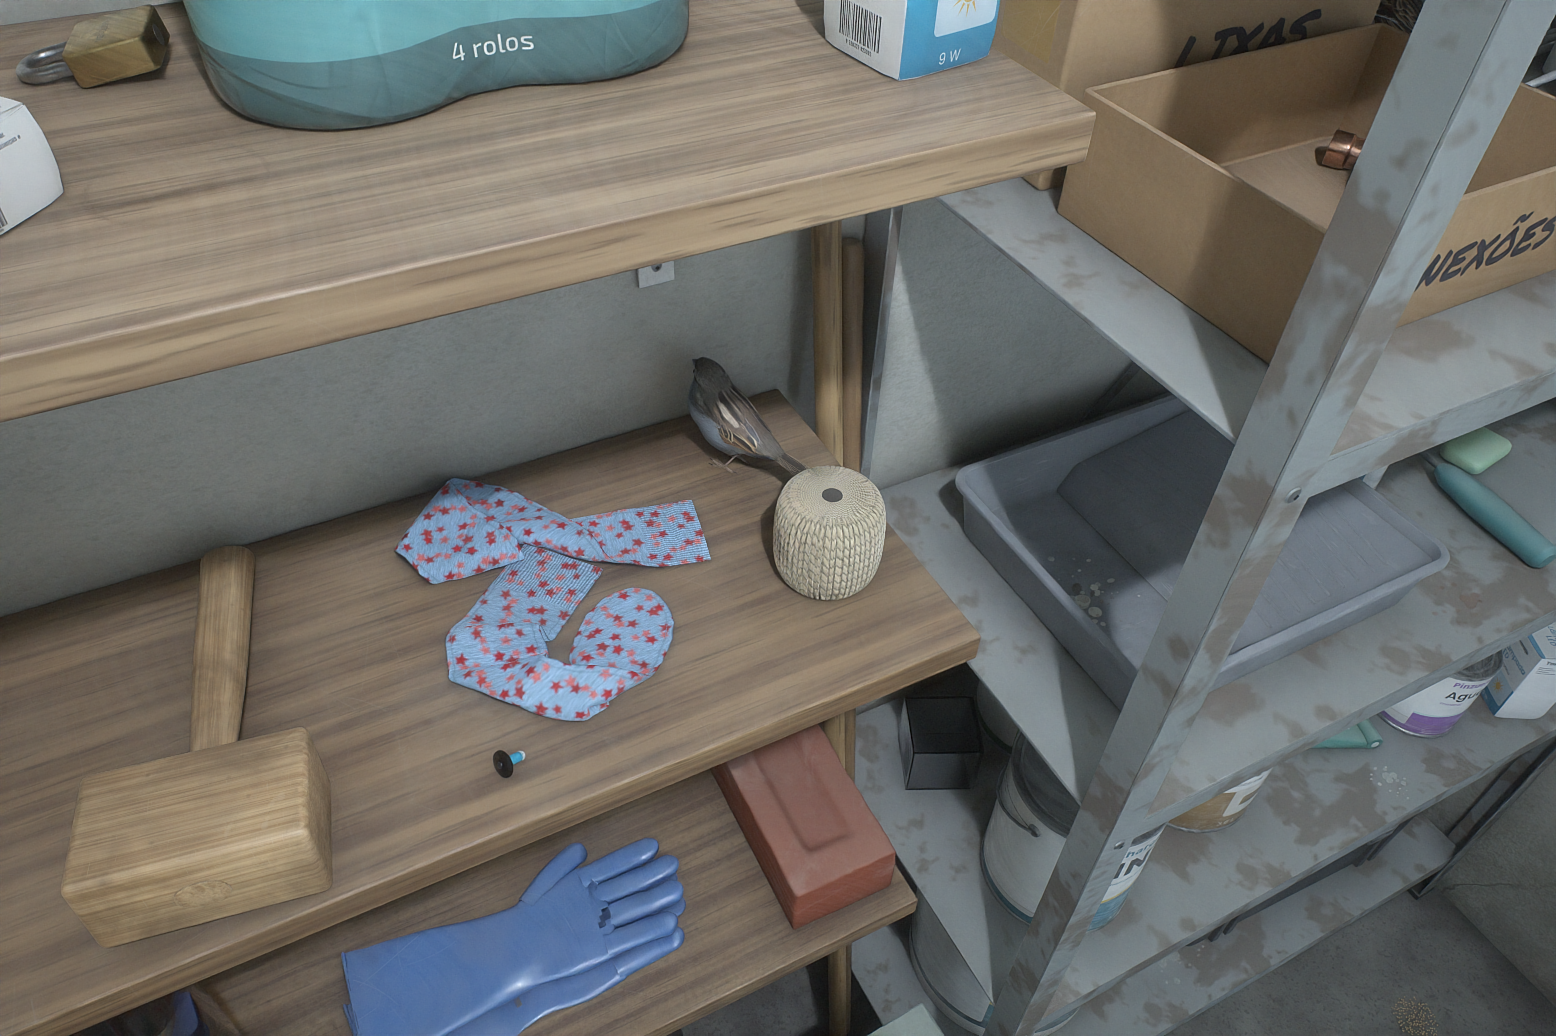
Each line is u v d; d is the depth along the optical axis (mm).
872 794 1264
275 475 758
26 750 655
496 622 731
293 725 673
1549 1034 1582
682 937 971
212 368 375
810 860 960
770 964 959
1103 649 860
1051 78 717
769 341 889
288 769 584
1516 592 997
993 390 1065
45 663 701
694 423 888
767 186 432
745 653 722
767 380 916
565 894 985
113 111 463
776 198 437
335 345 716
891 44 496
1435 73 425
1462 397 609
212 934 579
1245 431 567
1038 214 742
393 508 810
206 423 709
